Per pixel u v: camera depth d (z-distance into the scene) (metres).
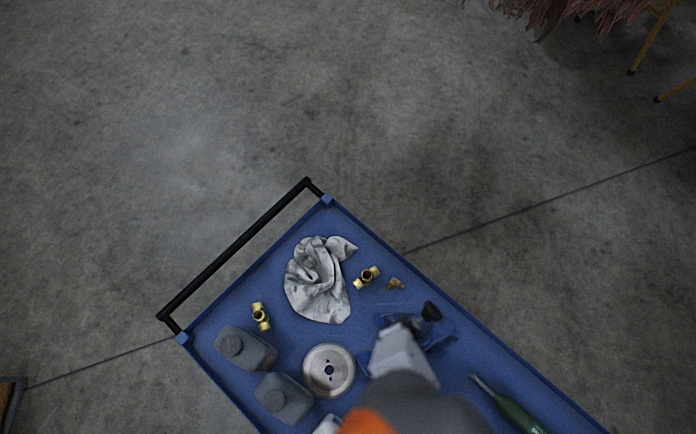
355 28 2.488
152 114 2.249
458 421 0.320
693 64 2.380
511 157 2.136
